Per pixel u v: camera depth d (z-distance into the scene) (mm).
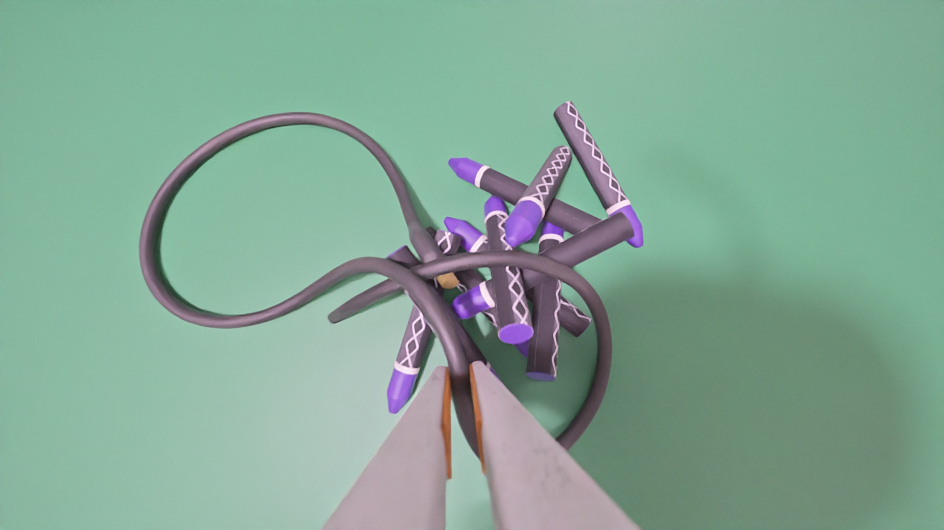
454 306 146
